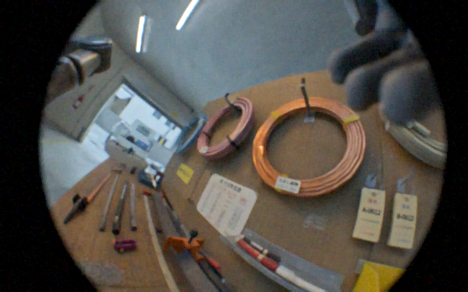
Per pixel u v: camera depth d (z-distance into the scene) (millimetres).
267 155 476
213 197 515
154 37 1456
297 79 637
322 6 552
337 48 818
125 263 151
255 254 218
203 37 1320
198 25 1151
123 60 2054
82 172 1010
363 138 243
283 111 489
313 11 631
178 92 3058
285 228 291
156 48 1712
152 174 949
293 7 676
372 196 181
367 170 234
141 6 859
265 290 204
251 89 906
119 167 640
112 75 1943
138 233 291
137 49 1827
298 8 666
